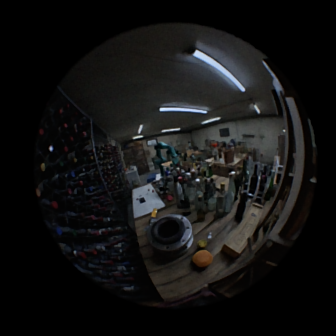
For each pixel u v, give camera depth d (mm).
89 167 449
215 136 4979
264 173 449
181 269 209
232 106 1742
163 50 241
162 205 797
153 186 1276
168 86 884
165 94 1101
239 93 962
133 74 471
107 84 429
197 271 181
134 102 1084
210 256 227
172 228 462
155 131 4401
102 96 566
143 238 438
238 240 228
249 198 547
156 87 852
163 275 175
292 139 51
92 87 322
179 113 2258
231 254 199
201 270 182
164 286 103
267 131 2043
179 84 866
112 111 1052
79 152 381
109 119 1276
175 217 435
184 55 323
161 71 545
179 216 460
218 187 884
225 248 239
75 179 331
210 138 5404
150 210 743
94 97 486
